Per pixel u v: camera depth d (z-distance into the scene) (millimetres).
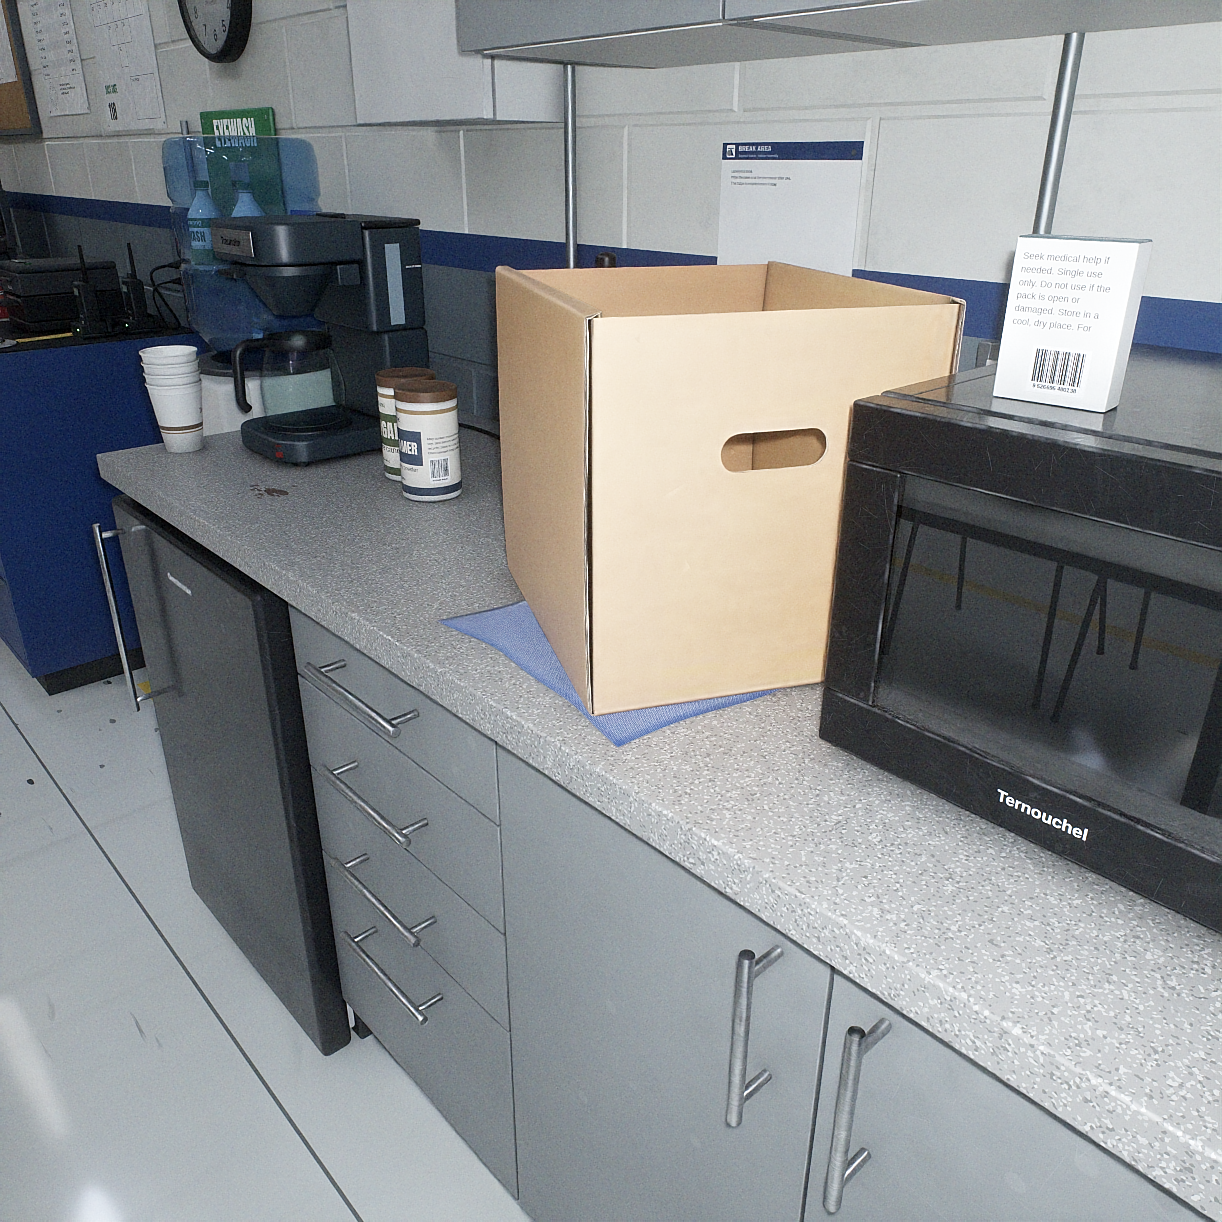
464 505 1378
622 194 1443
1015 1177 630
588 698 845
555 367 815
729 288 1097
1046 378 662
